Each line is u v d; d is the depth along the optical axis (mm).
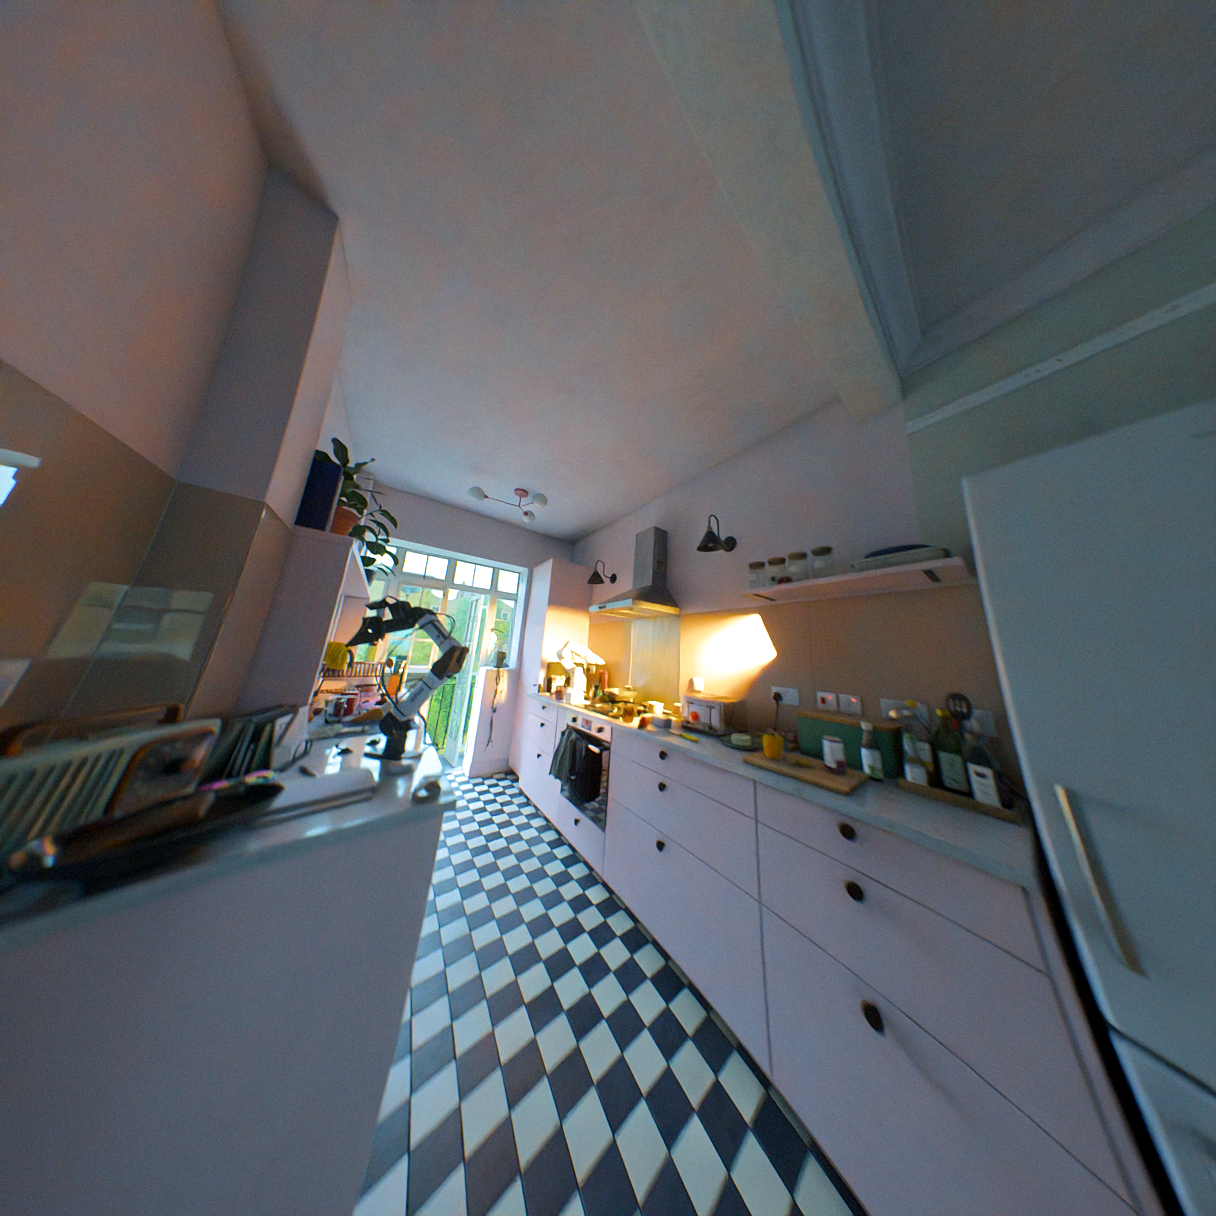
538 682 3074
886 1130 810
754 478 2102
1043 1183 670
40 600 652
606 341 1511
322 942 667
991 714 1136
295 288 1079
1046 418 1179
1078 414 1132
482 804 2581
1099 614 668
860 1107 844
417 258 1263
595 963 1327
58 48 610
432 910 1557
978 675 1177
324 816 725
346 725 1502
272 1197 629
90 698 769
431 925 1479
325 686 2526
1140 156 1040
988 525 799
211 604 873
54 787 580
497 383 1779
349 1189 680
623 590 3107
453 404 1950
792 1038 960
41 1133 526
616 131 955
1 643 621
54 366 611
